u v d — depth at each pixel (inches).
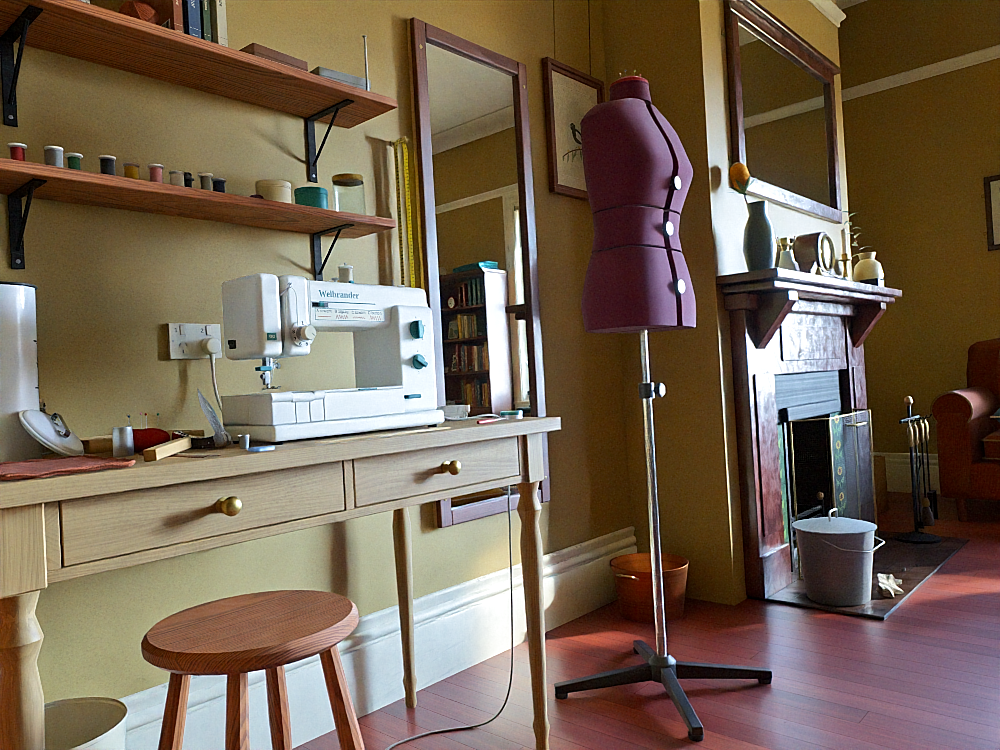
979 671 77.79
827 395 131.61
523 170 97.19
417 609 81.48
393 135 82.64
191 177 63.58
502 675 83.31
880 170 185.07
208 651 40.70
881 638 88.30
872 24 185.43
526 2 101.20
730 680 78.72
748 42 114.76
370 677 75.92
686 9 105.55
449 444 55.54
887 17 183.15
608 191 73.31
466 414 69.00
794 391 120.58
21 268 55.26
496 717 73.07
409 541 76.32
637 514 113.18
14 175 50.39
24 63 56.27
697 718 67.48
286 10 73.31
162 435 51.10
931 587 106.71
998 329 169.72
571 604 100.88
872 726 67.33
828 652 84.89
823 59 135.36
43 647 55.30
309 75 65.47
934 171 177.30
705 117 104.08
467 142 90.41
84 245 58.69
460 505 86.56
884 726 67.22
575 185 106.59
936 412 148.00
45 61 57.32
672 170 75.64
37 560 36.48
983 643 85.20
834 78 145.28
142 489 40.58
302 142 73.90
